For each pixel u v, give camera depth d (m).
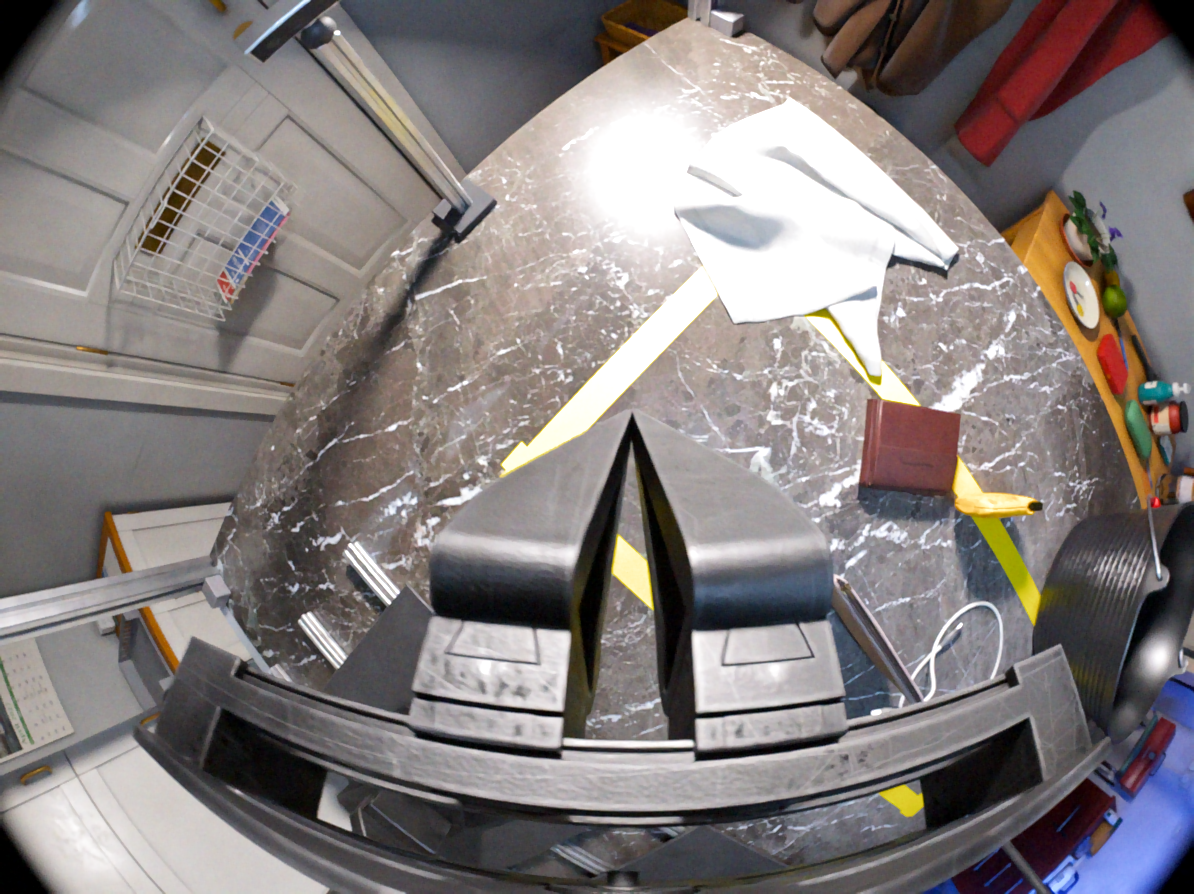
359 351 0.500
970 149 0.527
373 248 1.152
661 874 0.432
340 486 0.503
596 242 0.470
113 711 0.492
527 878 0.050
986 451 0.419
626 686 0.465
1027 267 0.495
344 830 0.052
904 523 0.433
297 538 0.512
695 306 0.459
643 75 0.464
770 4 0.673
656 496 0.084
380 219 1.078
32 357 0.291
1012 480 0.413
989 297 0.416
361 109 0.714
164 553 0.828
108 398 0.551
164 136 0.356
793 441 0.448
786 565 0.054
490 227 0.483
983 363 0.419
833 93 0.436
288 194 0.708
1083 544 0.338
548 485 0.075
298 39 0.430
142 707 0.589
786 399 0.449
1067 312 0.483
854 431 0.441
